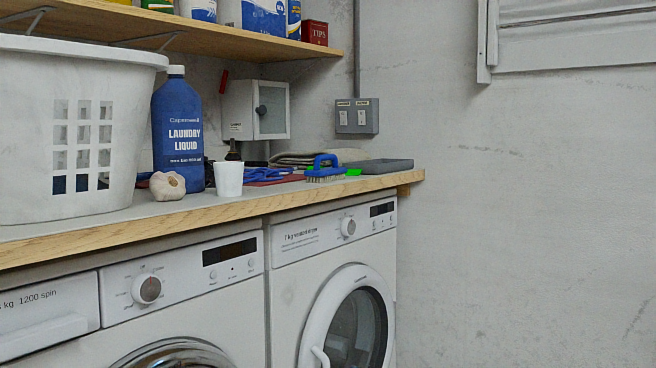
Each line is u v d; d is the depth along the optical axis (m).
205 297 0.991
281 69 1.908
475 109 1.505
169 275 0.913
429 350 1.665
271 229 1.141
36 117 0.690
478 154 1.512
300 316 1.244
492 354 1.545
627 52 1.258
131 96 0.800
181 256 0.933
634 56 1.250
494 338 1.537
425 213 1.627
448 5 1.522
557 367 1.440
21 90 0.669
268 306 1.162
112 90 0.771
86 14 1.067
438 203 1.599
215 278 1.004
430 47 1.566
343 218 1.370
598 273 1.357
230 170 0.968
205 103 1.719
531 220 1.443
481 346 1.562
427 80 1.582
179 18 1.178
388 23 1.639
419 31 1.582
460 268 1.577
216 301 1.015
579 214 1.370
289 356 1.217
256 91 1.681
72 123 0.732
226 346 1.044
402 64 1.625
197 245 0.965
